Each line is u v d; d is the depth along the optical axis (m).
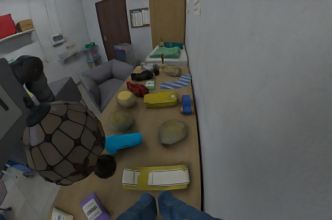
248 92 0.131
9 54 0.615
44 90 0.310
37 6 0.851
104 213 0.157
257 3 0.085
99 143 0.175
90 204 0.166
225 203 0.116
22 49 0.834
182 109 0.483
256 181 0.076
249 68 0.129
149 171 0.272
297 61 0.050
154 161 0.319
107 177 0.254
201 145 0.368
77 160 0.118
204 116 0.376
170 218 0.059
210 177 0.219
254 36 0.109
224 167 0.165
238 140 0.142
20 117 0.165
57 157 0.094
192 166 0.298
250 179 0.087
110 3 1.977
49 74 1.503
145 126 0.445
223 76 0.227
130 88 0.627
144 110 0.525
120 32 2.464
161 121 0.466
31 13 0.794
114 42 2.650
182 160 0.319
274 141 0.071
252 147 0.104
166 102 0.523
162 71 0.862
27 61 0.198
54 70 1.621
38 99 0.294
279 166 0.054
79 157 0.122
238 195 0.095
